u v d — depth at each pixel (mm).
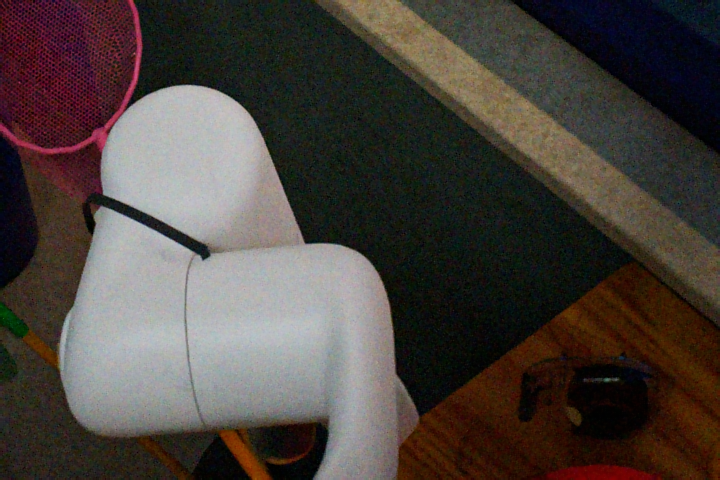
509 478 1220
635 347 1285
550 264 1461
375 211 1695
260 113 1812
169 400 745
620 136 1351
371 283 748
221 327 738
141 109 801
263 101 1792
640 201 1303
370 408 704
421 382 1795
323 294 734
